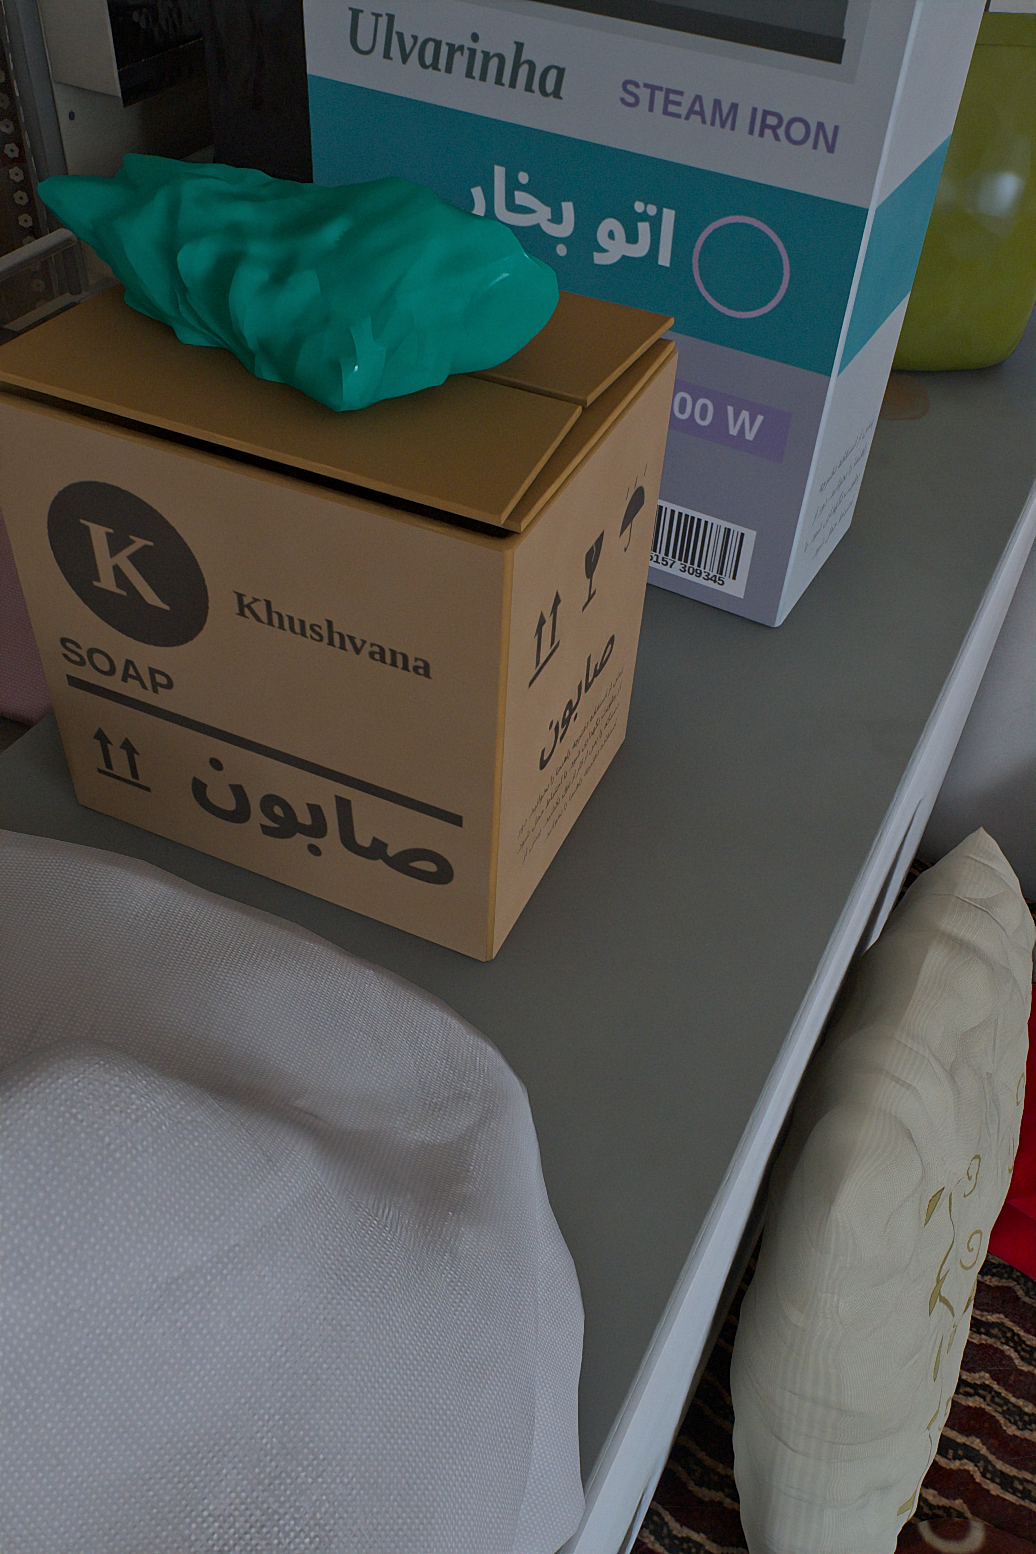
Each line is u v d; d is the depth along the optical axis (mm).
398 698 387
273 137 1291
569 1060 427
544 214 530
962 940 910
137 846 485
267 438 352
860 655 587
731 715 554
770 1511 1025
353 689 392
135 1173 211
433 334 355
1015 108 693
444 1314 246
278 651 396
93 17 1308
